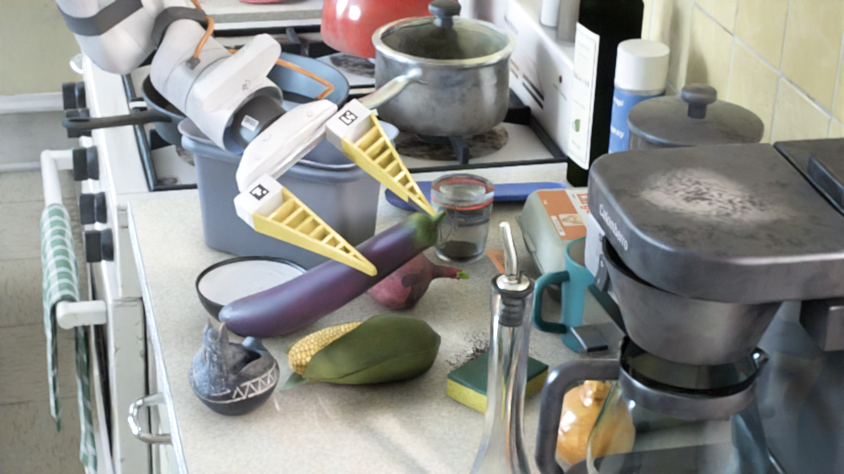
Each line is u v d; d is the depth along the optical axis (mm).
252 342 1491
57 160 2408
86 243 1959
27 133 4113
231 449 1432
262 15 2485
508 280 1099
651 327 1172
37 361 3322
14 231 3839
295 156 1472
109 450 2230
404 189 1443
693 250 1102
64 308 2003
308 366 1484
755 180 1206
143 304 1995
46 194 2299
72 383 3251
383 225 1839
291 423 1472
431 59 2000
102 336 2180
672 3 1879
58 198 2285
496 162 2026
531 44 2163
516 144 2109
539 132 2120
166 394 1528
